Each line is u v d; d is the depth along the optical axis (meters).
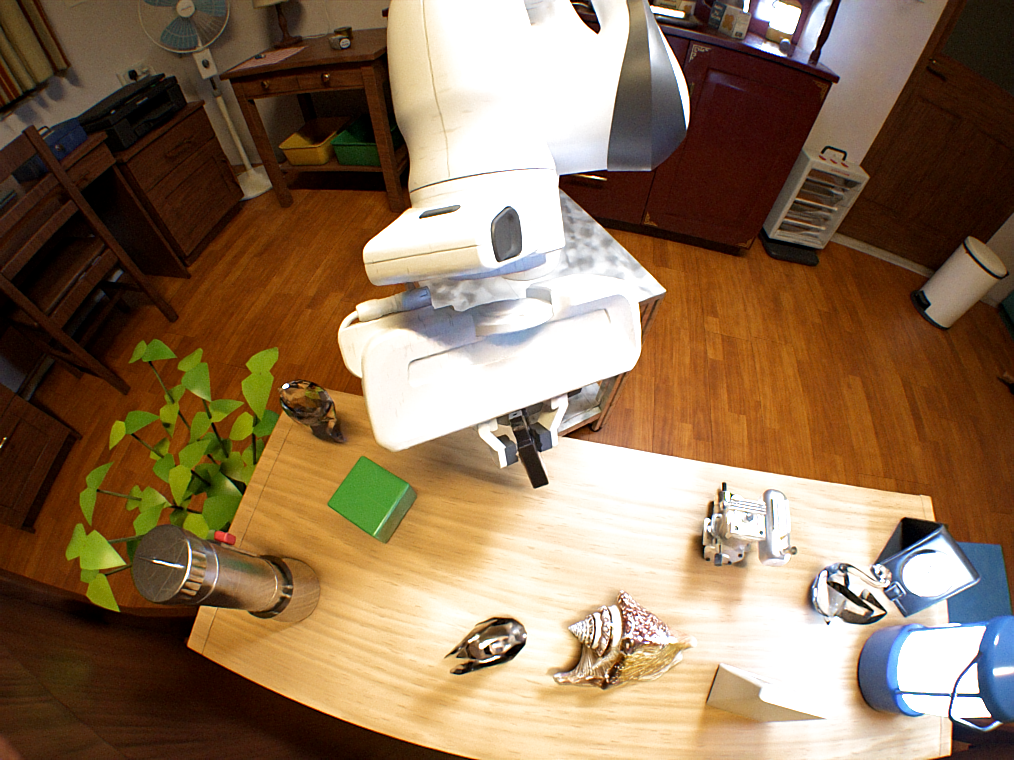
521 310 0.248
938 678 0.200
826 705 0.217
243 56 1.478
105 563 0.315
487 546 0.373
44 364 1.231
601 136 0.233
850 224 1.723
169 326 1.372
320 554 0.362
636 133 0.223
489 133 0.179
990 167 1.128
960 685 0.178
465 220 0.161
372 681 0.303
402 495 0.358
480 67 0.162
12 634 0.217
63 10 0.777
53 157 0.708
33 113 0.871
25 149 0.619
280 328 1.357
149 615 0.531
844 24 0.935
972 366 1.344
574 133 0.235
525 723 0.289
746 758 0.260
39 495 0.931
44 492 0.952
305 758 0.324
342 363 1.277
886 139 1.291
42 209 0.777
